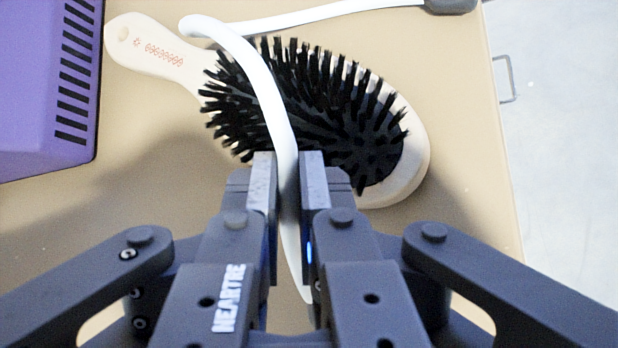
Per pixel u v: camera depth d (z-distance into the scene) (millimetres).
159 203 258
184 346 60
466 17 201
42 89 259
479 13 199
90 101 286
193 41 272
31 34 265
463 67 197
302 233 108
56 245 289
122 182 275
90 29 295
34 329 70
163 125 269
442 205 189
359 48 221
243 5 260
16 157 260
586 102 985
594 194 945
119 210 271
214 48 263
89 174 289
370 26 221
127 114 284
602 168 948
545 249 964
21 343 69
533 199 992
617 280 900
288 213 136
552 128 1004
